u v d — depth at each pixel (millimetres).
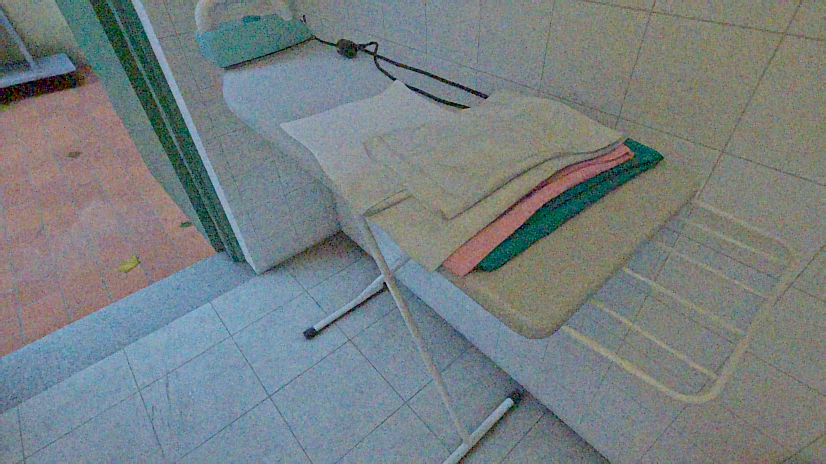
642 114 612
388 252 1556
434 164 538
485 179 480
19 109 2985
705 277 654
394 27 941
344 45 928
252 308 1520
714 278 644
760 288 599
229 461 1121
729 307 647
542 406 1207
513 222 448
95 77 3440
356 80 848
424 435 1156
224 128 1278
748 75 496
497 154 547
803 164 496
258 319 1482
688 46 529
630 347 845
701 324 698
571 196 501
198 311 1518
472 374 1291
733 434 752
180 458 1131
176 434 1181
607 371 932
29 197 2121
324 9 1125
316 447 1141
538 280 419
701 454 833
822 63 444
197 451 1143
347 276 1627
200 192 1489
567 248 453
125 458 1135
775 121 497
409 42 926
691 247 649
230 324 1469
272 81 860
